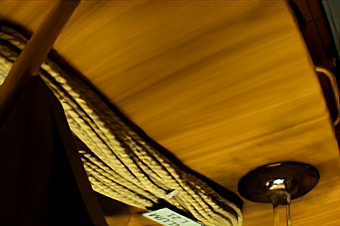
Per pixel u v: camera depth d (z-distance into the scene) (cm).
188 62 15.7
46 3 13.4
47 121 5.6
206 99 17.7
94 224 5.0
